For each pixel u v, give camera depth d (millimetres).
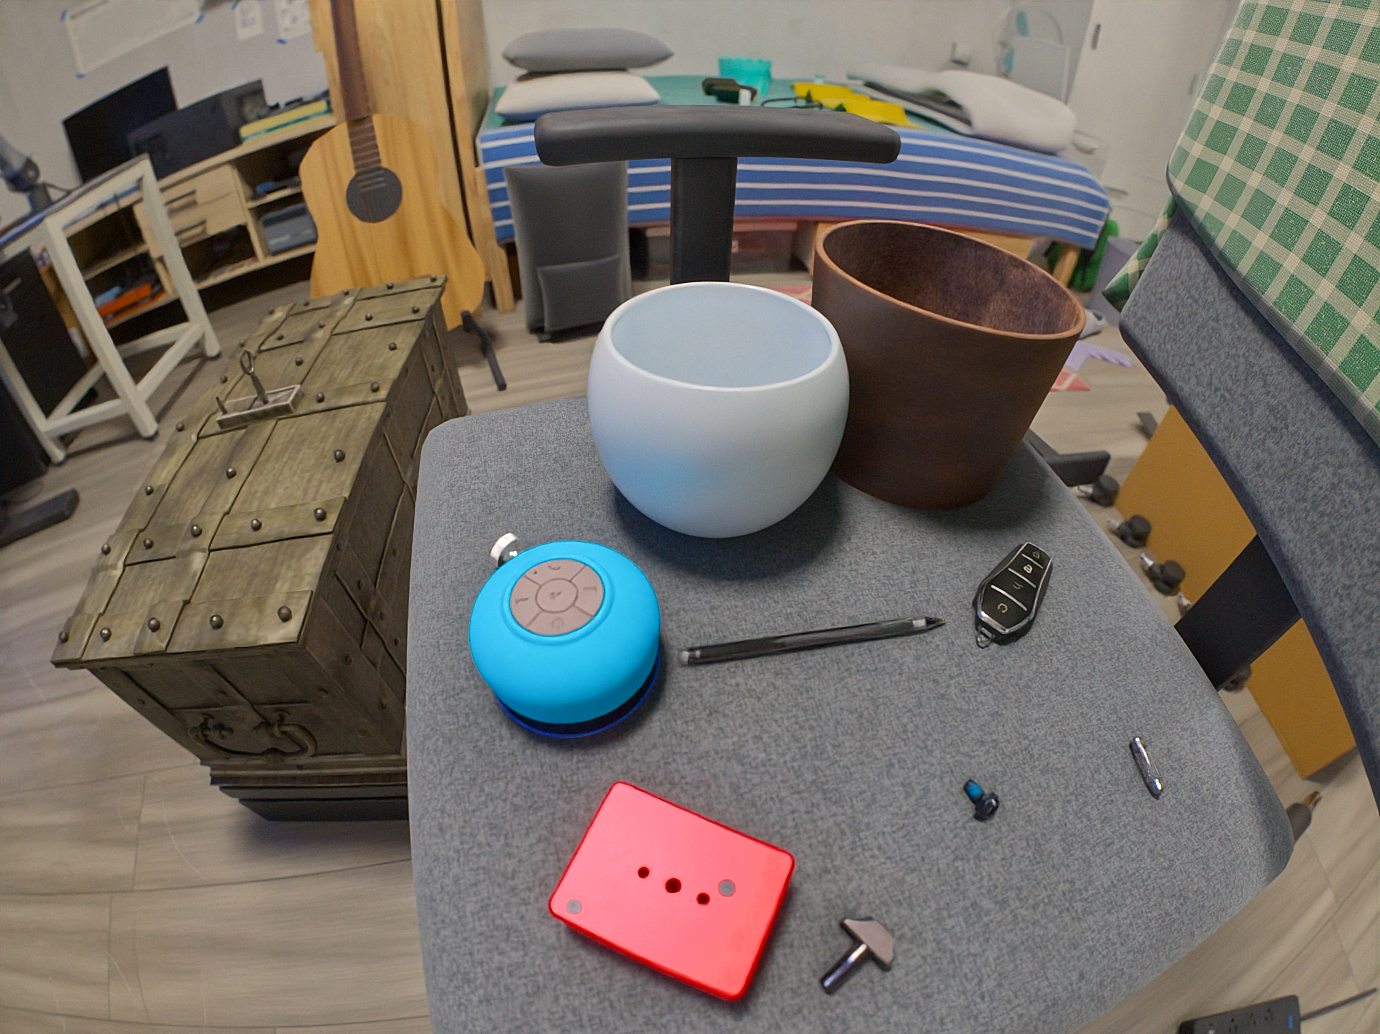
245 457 480
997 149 1405
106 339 886
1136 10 1404
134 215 1432
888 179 1407
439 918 208
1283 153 180
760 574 320
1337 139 142
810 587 317
